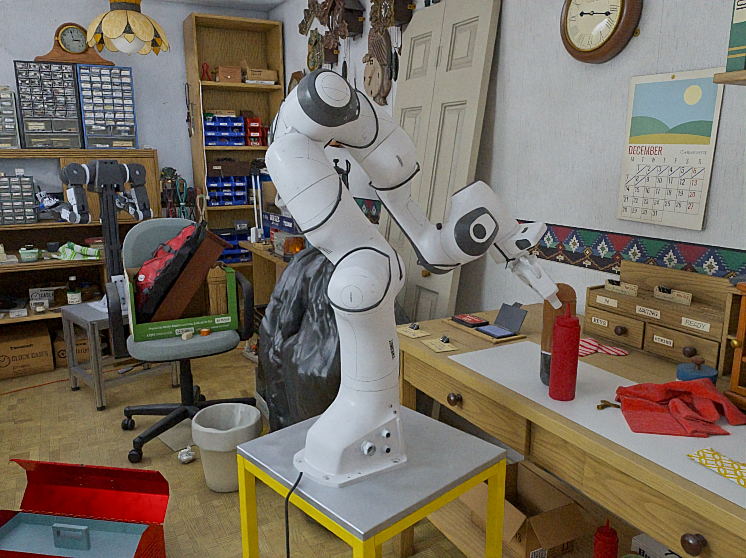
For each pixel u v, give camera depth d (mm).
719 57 1443
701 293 1524
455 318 1783
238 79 3896
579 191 1872
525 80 2031
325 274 1977
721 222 1481
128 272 2680
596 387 1310
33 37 3578
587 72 1797
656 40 1585
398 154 1121
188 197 3870
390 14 2517
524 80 2035
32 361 3450
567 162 1903
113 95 3753
